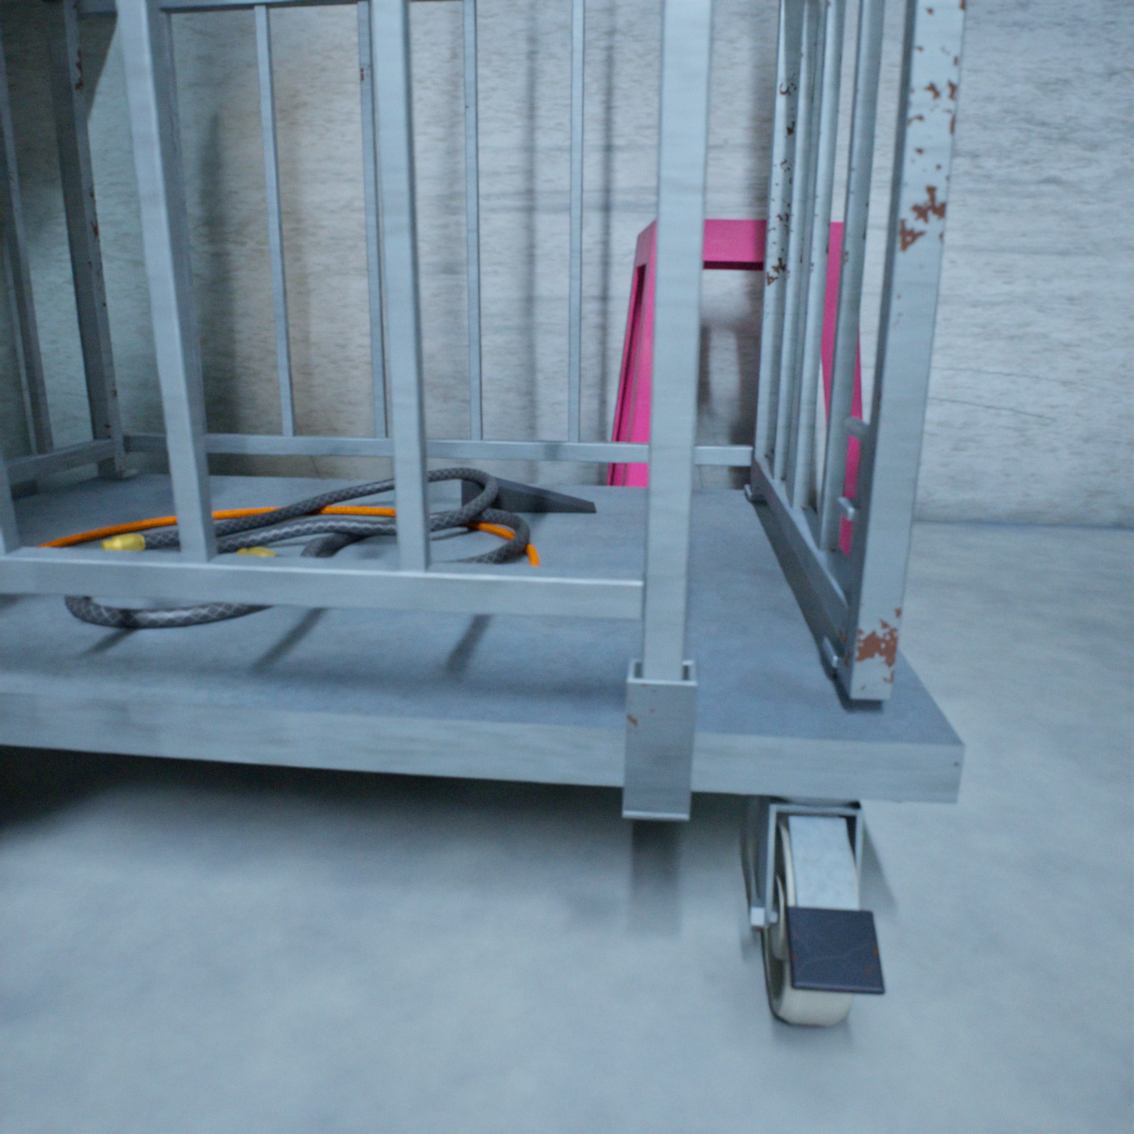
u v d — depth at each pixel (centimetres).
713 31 137.8
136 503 88.6
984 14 133.1
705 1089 40.6
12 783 66.2
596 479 159.9
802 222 70.5
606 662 49.4
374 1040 43.3
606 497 93.2
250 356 160.0
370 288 94.1
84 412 166.3
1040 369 146.9
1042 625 103.0
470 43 86.4
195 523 38.8
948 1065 41.9
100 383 95.8
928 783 40.7
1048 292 143.4
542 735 42.0
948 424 151.0
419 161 147.8
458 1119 38.9
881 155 140.3
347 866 57.1
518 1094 40.3
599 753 42.0
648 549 36.7
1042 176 138.7
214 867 56.7
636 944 50.3
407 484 37.2
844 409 51.2
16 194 81.0
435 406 159.2
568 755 42.2
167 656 49.5
